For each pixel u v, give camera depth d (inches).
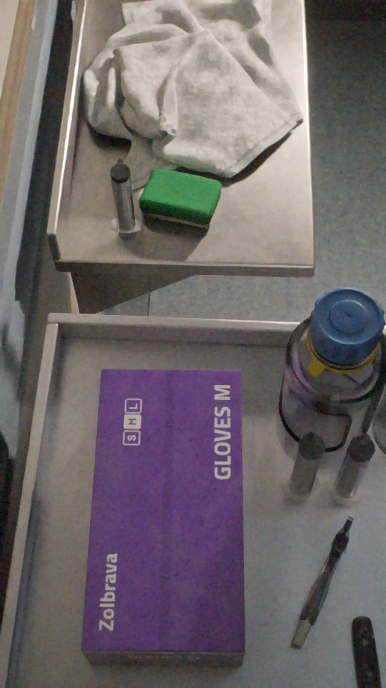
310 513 31.35
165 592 27.50
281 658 28.97
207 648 26.68
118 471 29.45
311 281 81.01
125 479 29.31
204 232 40.25
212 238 40.08
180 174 40.43
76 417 33.21
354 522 31.18
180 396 30.79
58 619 29.61
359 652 28.72
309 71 93.93
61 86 48.23
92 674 28.76
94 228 40.39
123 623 27.05
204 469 29.47
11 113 38.93
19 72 40.19
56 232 38.00
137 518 28.66
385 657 28.97
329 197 85.71
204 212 39.39
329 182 86.61
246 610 29.72
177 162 41.51
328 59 94.78
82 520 31.27
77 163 42.26
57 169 39.56
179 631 26.93
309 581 30.18
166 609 27.25
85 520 31.27
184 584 27.62
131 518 28.66
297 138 42.95
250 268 39.58
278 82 44.09
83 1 44.89
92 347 34.67
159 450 29.81
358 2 99.05
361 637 28.92
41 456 31.56
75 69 42.58
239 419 30.35
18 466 43.36
